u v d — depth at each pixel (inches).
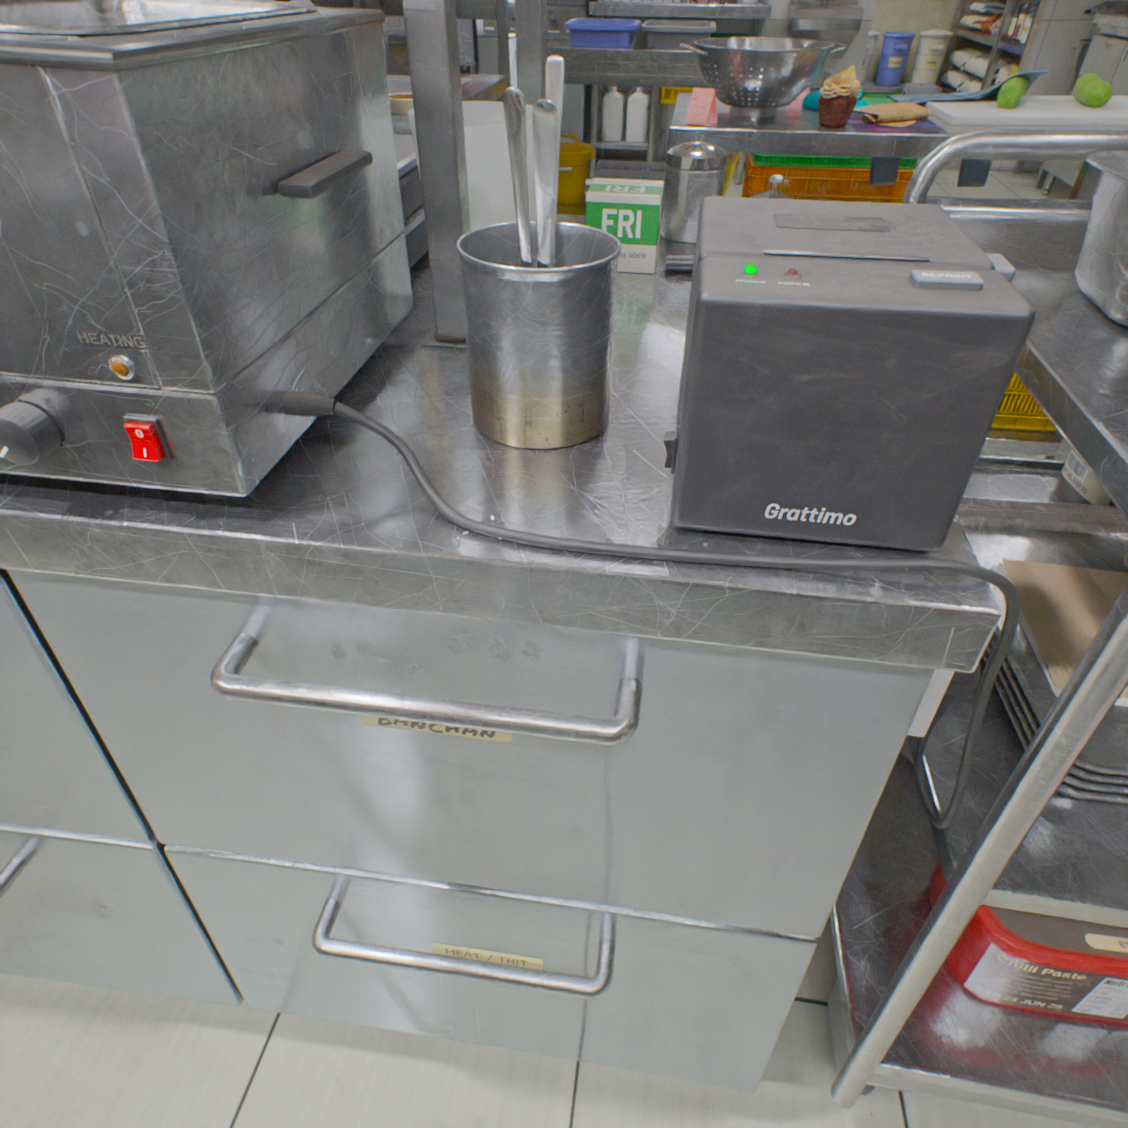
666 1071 33.62
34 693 23.13
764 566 16.39
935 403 14.62
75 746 24.58
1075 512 35.93
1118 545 35.20
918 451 15.25
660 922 26.21
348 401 22.42
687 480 16.39
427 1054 39.09
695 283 15.81
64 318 14.93
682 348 25.95
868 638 16.32
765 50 58.78
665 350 25.79
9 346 15.49
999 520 36.30
